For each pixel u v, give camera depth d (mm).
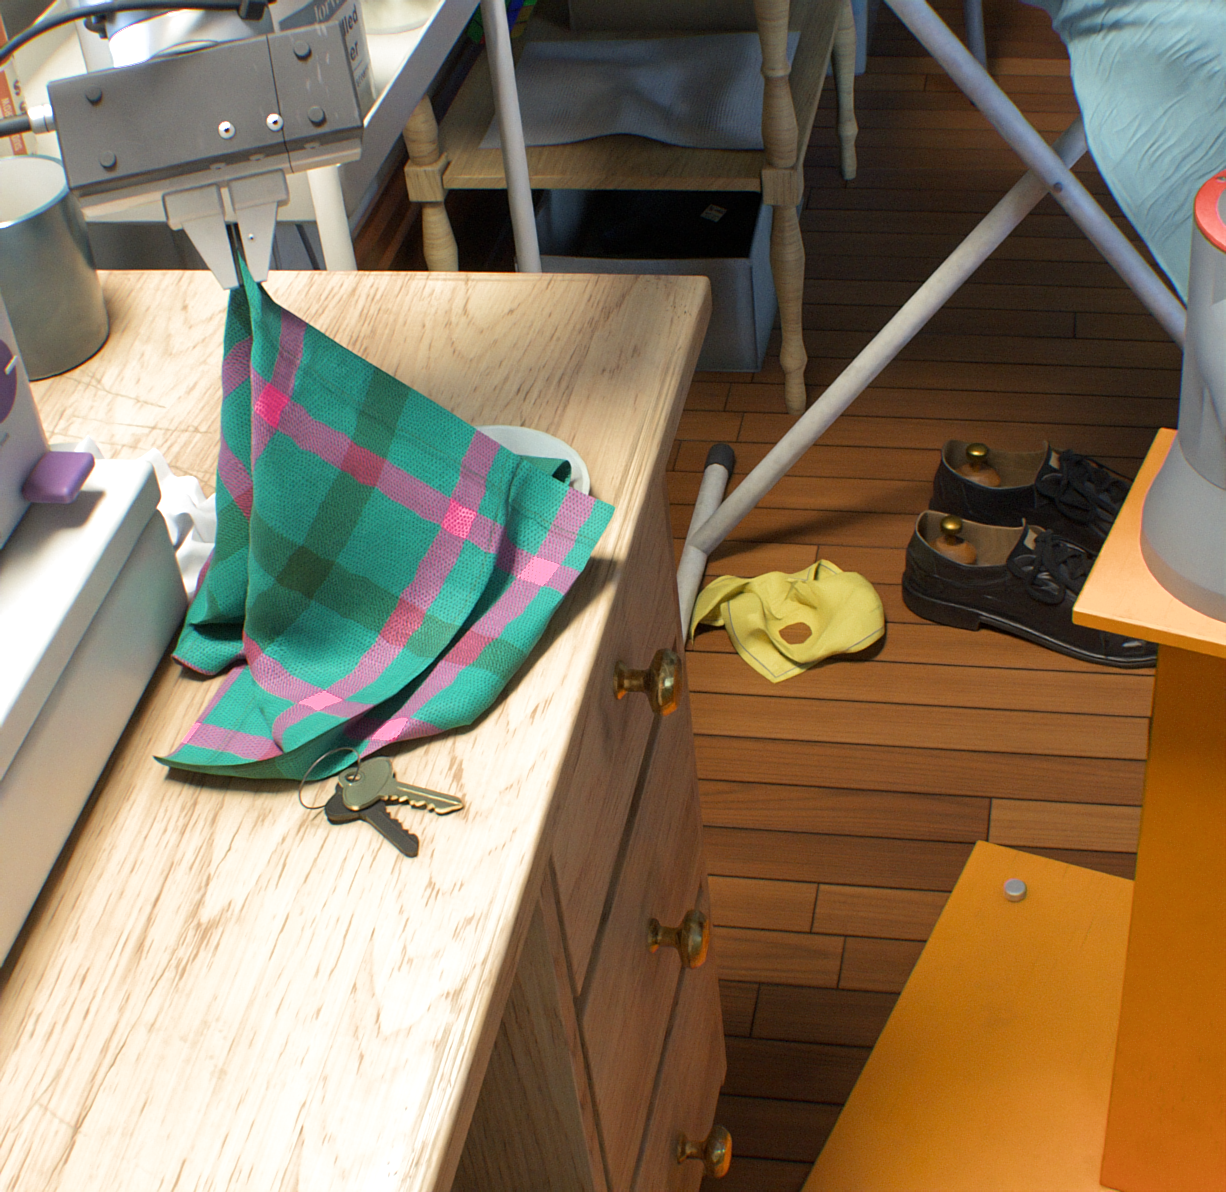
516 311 1080
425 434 856
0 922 744
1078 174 2656
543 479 888
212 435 1019
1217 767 1181
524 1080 1016
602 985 1048
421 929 755
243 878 783
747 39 2297
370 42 1378
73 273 1054
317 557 837
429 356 1054
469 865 778
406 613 862
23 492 815
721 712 1935
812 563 2091
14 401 807
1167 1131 1408
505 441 963
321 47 761
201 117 756
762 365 2375
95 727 816
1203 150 1400
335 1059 712
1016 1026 1604
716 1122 1578
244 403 825
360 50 1228
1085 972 1638
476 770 818
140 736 851
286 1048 717
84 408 1050
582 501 889
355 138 784
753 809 1834
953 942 1677
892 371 2342
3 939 746
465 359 1049
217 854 795
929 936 1686
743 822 1823
